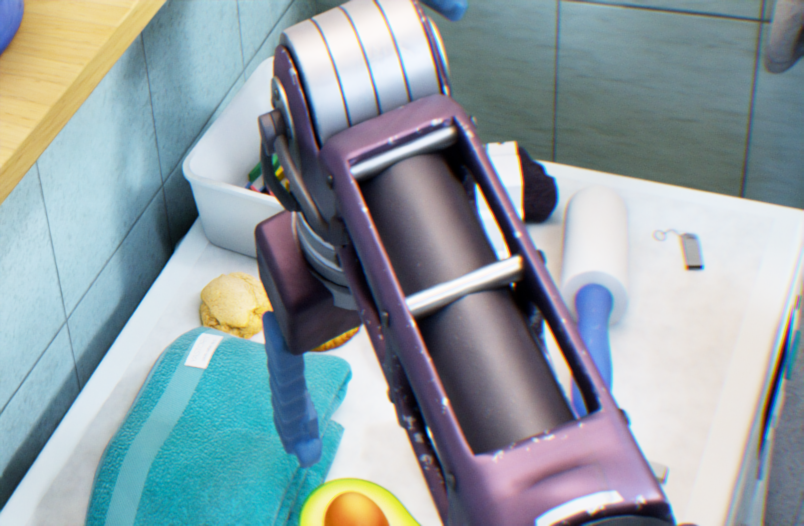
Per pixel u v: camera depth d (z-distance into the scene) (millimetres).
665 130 1458
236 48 1489
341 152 529
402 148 524
